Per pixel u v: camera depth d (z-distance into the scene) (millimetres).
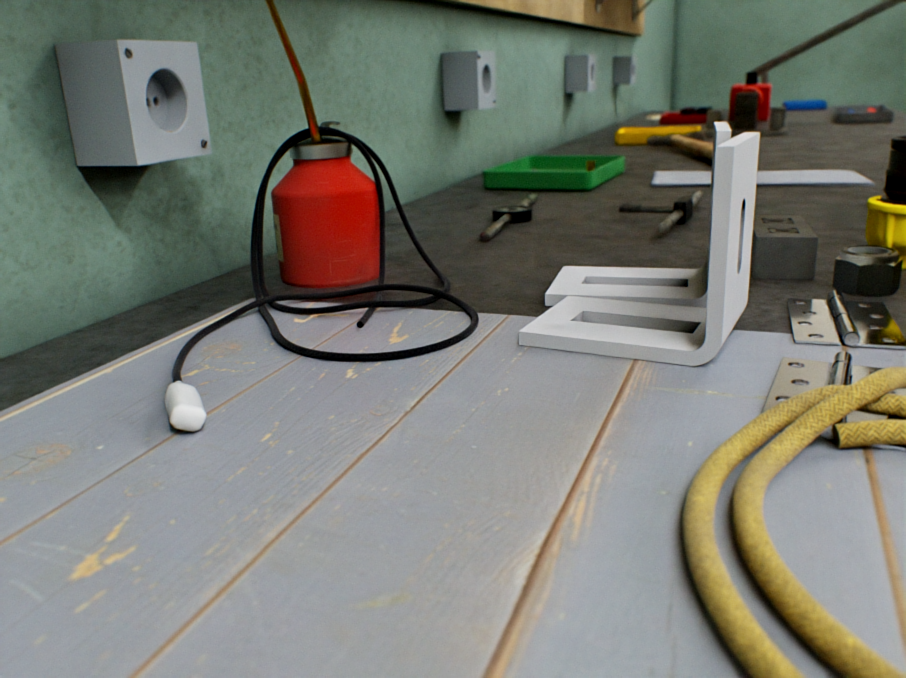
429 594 239
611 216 840
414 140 1015
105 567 260
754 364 409
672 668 206
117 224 561
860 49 3150
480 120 1237
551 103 1619
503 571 249
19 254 489
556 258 664
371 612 232
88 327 529
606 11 1943
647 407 363
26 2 481
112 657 219
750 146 412
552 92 1620
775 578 225
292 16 742
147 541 274
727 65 3336
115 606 240
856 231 715
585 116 1917
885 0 1756
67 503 302
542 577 245
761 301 519
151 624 231
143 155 510
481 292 571
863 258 514
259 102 705
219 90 653
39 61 492
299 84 546
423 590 241
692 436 333
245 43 680
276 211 602
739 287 432
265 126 716
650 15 2736
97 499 304
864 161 1189
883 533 260
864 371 388
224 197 669
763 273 573
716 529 266
